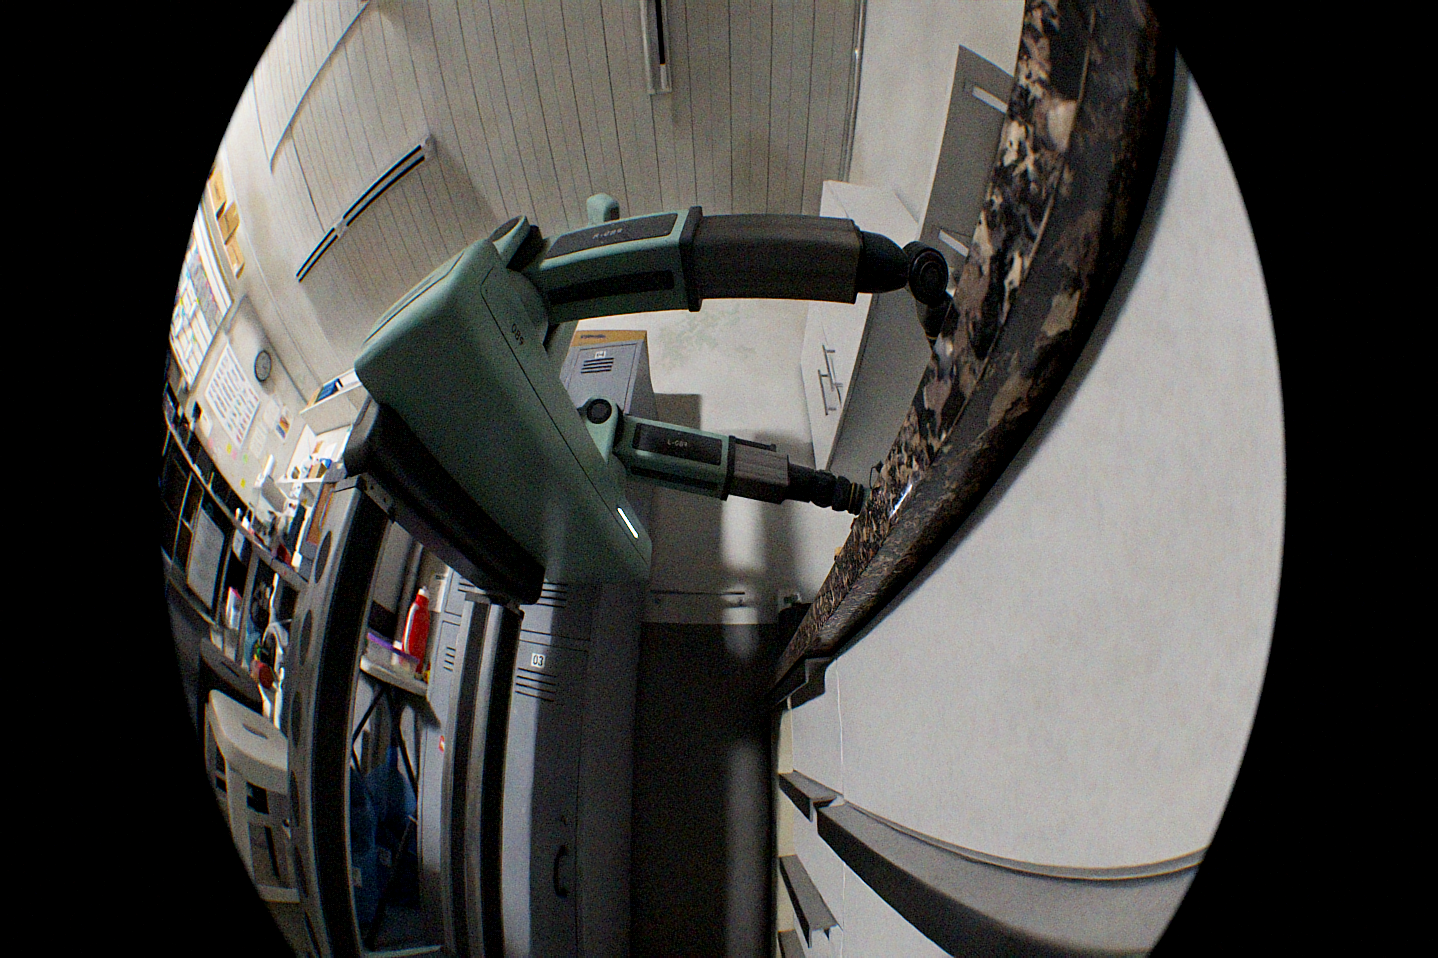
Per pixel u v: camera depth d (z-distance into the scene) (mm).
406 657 685
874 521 191
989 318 85
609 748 772
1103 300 59
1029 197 56
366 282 1592
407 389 304
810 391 1500
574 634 764
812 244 360
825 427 1266
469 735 457
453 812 386
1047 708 80
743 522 1336
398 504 361
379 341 255
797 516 1339
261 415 1183
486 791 430
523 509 501
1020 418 104
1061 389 84
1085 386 71
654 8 923
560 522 527
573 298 430
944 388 116
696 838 851
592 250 390
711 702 1050
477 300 262
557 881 470
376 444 297
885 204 987
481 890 328
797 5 922
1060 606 82
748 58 1131
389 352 262
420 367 285
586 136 1362
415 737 903
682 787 927
